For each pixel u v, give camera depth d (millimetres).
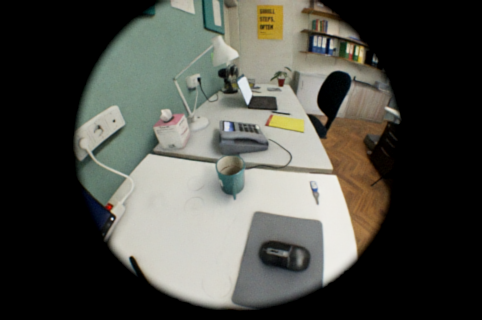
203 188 403
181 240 275
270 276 205
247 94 960
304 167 454
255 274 211
